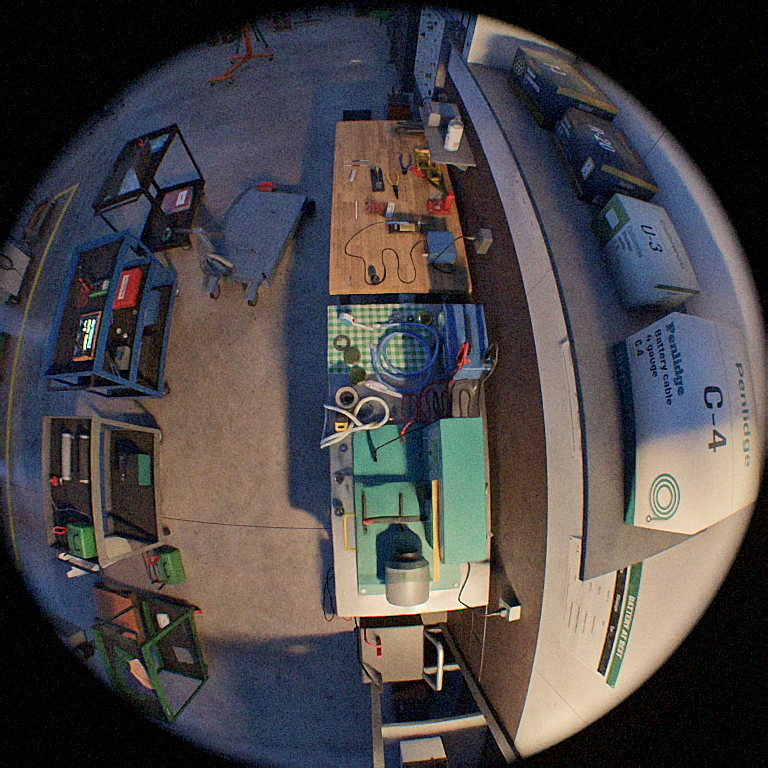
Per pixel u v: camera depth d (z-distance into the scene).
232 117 2.905
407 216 1.564
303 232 2.546
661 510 0.260
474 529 0.959
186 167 2.733
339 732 1.786
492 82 0.478
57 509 1.341
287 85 3.046
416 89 2.185
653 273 0.302
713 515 0.208
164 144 1.704
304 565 2.092
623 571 0.513
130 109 3.136
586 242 0.394
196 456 2.210
